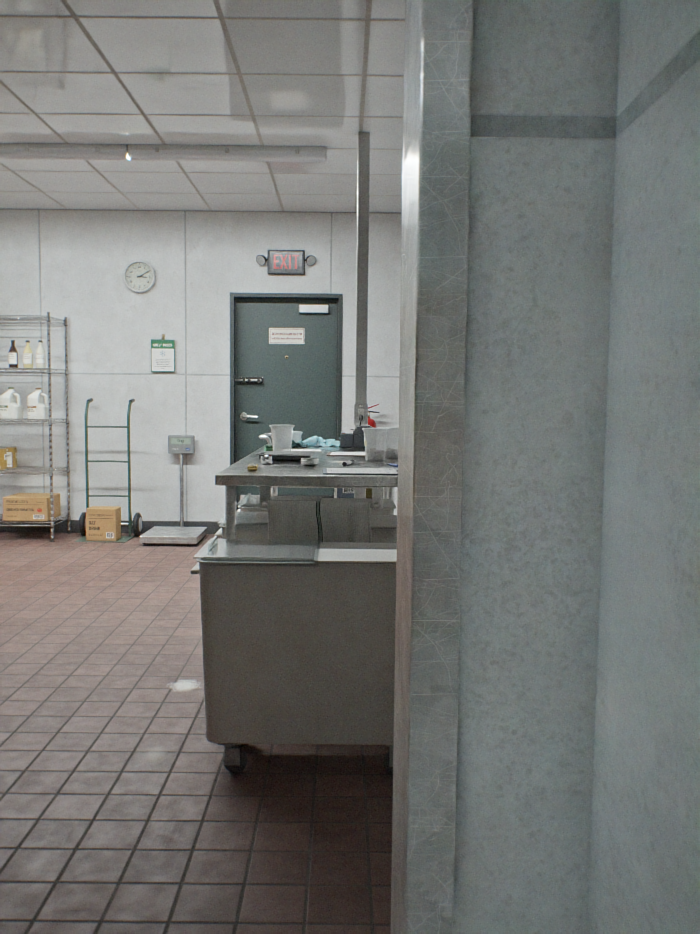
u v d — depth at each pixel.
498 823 0.615
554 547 0.598
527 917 0.621
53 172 5.870
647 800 0.503
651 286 0.505
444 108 0.565
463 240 0.572
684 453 0.454
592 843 0.611
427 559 0.590
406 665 0.627
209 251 7.063
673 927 0.462
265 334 7.221
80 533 7.039
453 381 0.580
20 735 2.921
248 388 7.259
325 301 7.198
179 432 7.188
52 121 4.775
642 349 0.520
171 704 3.232
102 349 7.129
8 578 5.419
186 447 7.102
